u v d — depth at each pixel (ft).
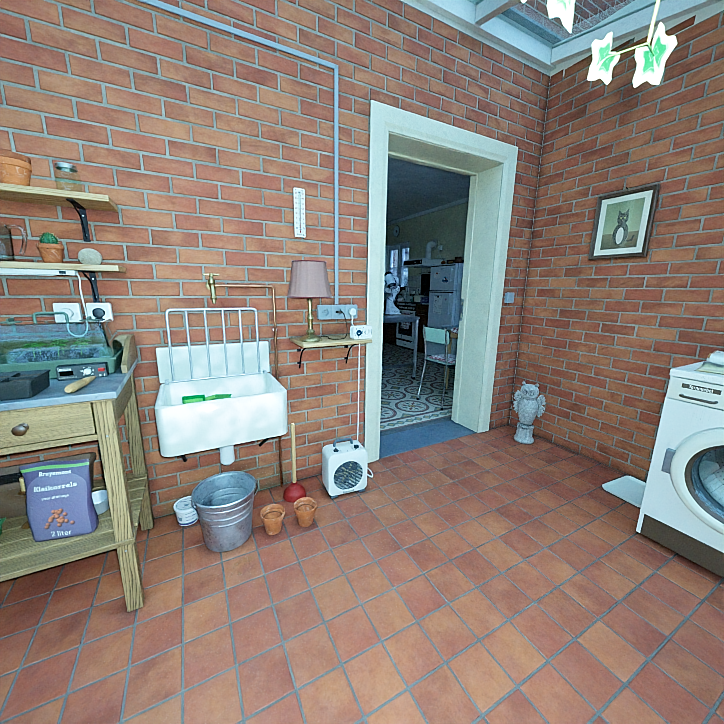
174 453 4.241
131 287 4.743
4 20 3.715
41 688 3.175
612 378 7.130
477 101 6.924
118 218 4.526
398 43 5.883
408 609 4.015
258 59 4.931
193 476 5.670
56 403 3.141
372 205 6.208
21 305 4.237
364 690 3.196
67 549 3.607
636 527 5.464
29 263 3.738
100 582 4.315
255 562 4.662
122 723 2.934
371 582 4.371
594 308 7.325
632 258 6.630
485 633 3.744
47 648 3.524
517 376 9.225
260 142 5.158
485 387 8.756
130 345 4.435
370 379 6.957
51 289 4.342
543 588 4.319
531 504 6.013
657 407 6.479
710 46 5.439
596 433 7.513
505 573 4.540
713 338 5.704
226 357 5.403
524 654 3.532
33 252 4.193
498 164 7.620
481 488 6.476
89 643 3.580
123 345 4.739
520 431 8.466
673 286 6.111
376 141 6.002
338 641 3.635
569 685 3.260
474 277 8.609
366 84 5.767
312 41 5.228
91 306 4.483
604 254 7.035
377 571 4.542
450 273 16.519
